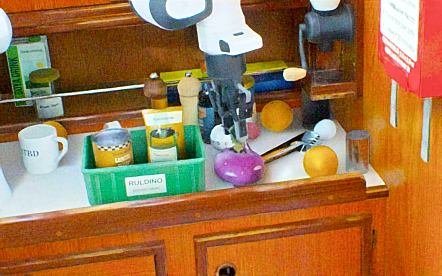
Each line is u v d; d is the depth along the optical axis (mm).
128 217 1566
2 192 1662
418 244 1510
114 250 1592
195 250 1620
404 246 1587
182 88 1857
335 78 1806
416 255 1528
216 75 1561
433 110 1363
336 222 1645
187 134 1765
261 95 1987
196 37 2219
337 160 1658
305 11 2120
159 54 2221
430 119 1313
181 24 1487
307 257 1675
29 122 1920
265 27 2239
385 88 1584
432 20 1233
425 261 1485
